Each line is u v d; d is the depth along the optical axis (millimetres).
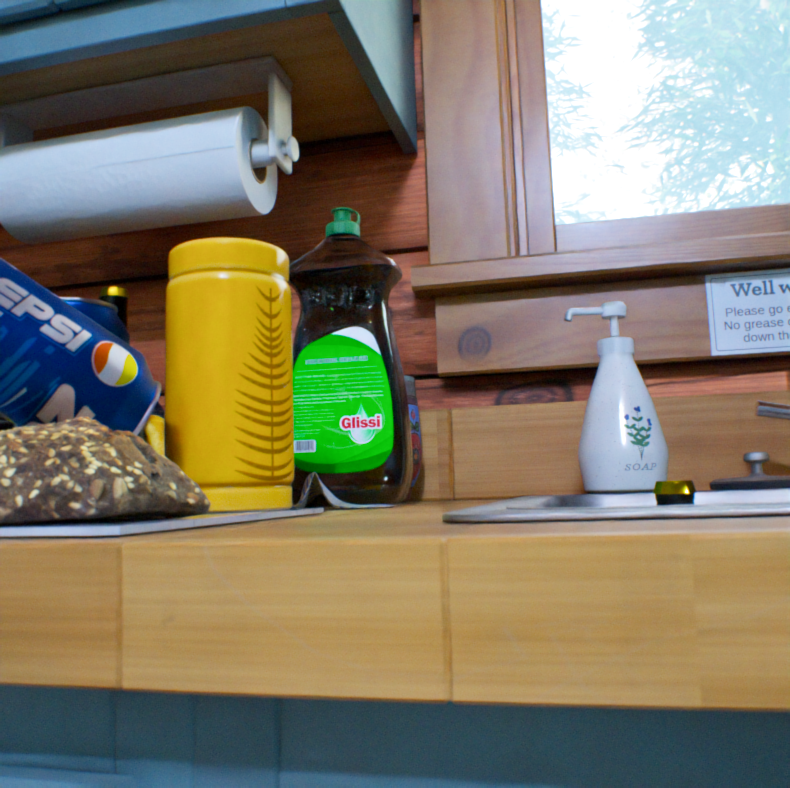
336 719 259
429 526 282
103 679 231
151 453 331
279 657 219
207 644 225
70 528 269
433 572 212
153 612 230
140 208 765
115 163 748
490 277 826
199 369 430
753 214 867
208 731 269
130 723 276
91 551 237
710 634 194
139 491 303
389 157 928
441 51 900
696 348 800
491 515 290
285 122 774
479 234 865
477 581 209
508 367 843
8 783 265
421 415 855
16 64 690
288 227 947
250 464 427
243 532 278
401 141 881
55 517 292
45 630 238
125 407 372
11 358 344
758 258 767
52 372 352
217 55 748
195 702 271
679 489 486
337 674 215
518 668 204
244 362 433
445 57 898
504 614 206
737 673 192
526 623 205
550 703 201
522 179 912
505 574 207
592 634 201
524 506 360
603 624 200
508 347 845
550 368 835
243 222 959
